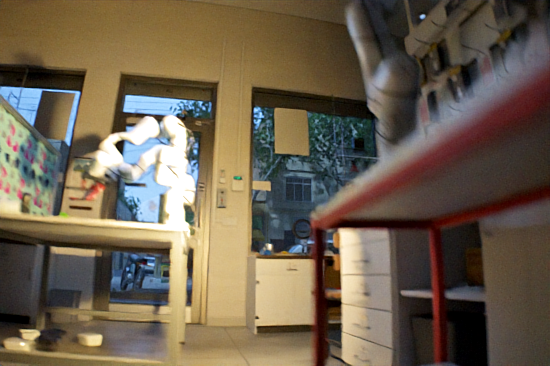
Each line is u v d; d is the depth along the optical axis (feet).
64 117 12.506
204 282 12.010
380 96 3.075
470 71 5.930
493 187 2.141
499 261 2.830
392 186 1.708
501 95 0.952
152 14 14.175
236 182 12.897
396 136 2.952
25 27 12.759
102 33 13.441
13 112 6.256
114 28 13.618
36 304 9.206
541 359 2.267
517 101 0.886
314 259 3.277
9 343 5.795
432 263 3.425
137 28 13.843
